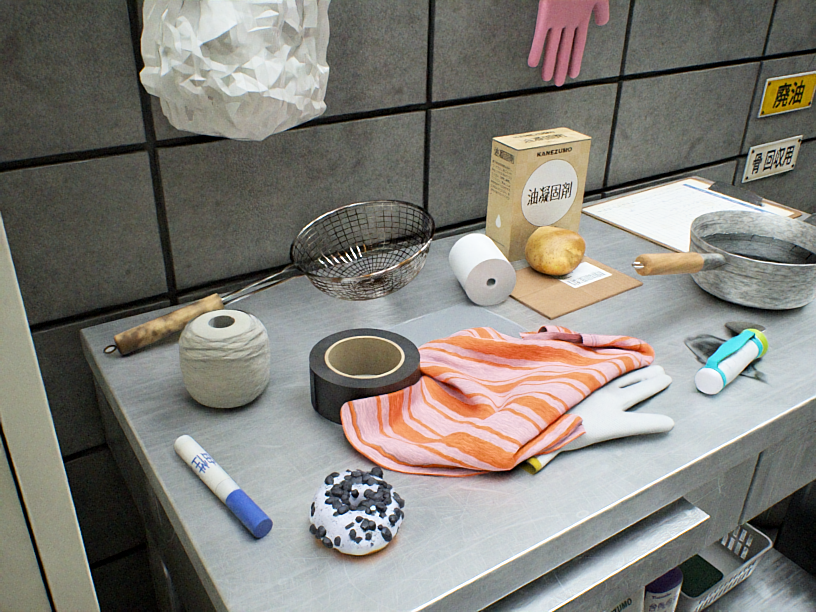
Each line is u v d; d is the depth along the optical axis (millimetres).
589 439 720
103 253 916
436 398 788
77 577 426
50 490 394
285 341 893
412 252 1125
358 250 1066
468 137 1155
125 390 799
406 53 1035
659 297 1011
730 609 1331
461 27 1066
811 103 1644
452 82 1097
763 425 768
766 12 1430
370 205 1106
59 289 904
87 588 433
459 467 697
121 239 921
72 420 983
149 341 863
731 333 930
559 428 705
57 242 880
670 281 1054
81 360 956
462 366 831
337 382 735
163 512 723
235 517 639
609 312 971
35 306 897
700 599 1254
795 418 802
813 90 1620
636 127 1359
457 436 691
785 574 1403
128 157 885
